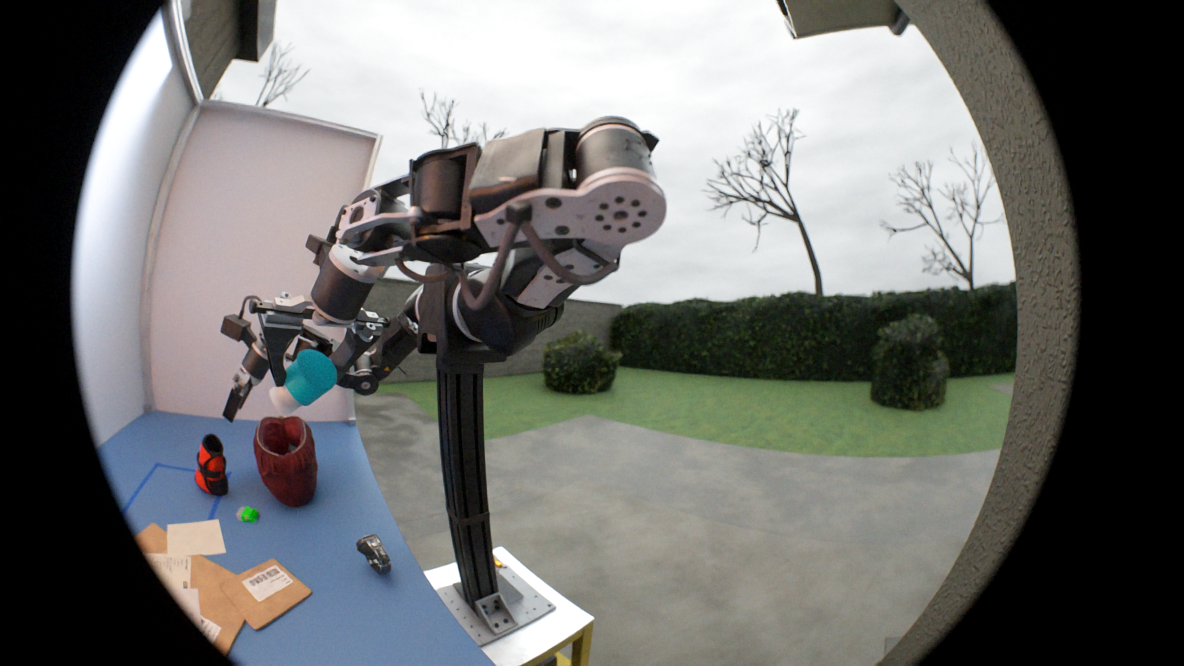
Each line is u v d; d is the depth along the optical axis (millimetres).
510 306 301
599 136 188
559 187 172
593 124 197
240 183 541
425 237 186
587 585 878
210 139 405
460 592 425
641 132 199
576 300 7567
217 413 447
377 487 491
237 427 463
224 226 511
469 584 386
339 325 231
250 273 598
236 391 257
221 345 500
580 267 241
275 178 644
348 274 214
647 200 171
